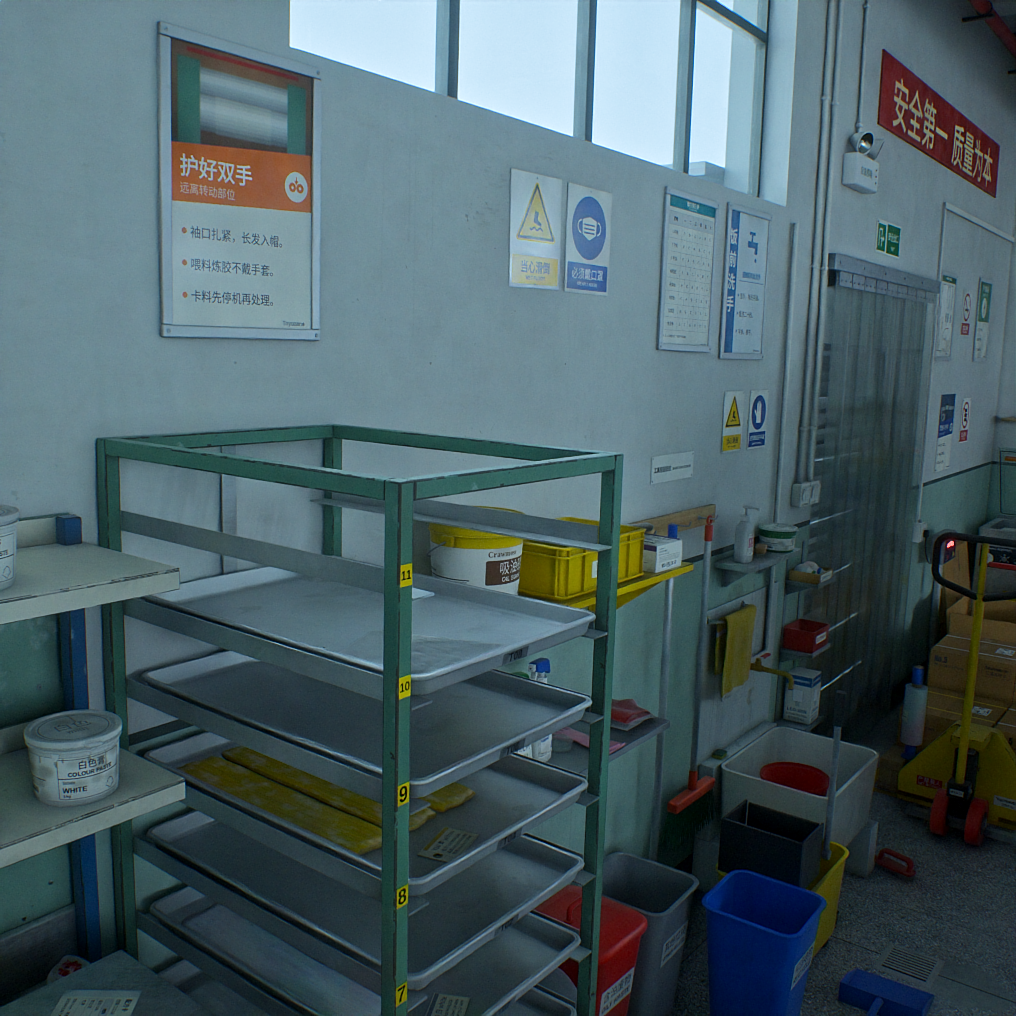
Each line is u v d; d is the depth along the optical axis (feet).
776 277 11.346
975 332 18.939
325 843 4.433
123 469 5.157
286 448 6.002
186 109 5.166
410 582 3.848
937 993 9.557
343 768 4.227
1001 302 20.534
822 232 12.292
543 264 7.800
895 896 11.320
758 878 9.185
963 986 9.669
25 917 4.980
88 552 4.645
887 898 11.275
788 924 9.024
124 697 5.199
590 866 5.296
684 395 9.914
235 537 4.509
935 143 15.556
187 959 5.144
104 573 4.249
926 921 10.814
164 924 5.392
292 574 5.969
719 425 10.615
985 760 12.781
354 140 6.133
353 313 6.301
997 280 20.034
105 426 5.047
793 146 11.318
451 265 6.974
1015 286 20.812
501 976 5.088
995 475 21.449
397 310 6.607
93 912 5.118
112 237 4.952
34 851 3.999
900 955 10.158
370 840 4.583
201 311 5.392
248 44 5.440
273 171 5.655
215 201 5.377
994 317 20.172
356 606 5.388
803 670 13.036
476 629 5.025
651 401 9.408
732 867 9.597
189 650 5.614
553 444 8.215
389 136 6.361
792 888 8.994
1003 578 19.552
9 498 4.695
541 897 4.946
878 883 11.600
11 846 3.917
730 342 10.548
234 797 4.842
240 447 5.732
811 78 11.513
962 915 10.940
